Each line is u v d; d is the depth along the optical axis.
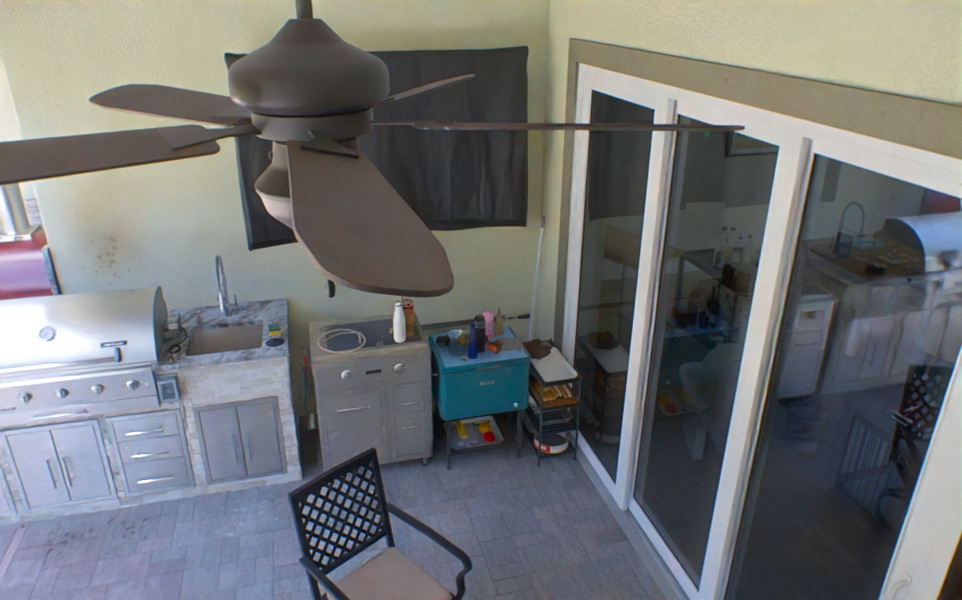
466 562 2.934
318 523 3.001
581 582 3.542
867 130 1.955
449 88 4.092
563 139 4.266
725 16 2.571
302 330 4.686
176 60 3.859
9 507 3.858
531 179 4.689
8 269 4.210
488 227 4.745
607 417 4.924
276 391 4.015
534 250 4.904
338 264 0.541
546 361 4.443
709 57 2.697
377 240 0.622
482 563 3.662
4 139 4.815
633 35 3.273
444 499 4.128
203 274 4.365
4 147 0.943
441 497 4.144
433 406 4.872
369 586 3.013
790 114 2.257
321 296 4.625
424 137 4.177
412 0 4.057
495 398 4.229
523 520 3.963
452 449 4.391
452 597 3.039
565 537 3.838
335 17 3.985
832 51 2.078
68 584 3.509
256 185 1.150
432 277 0.561
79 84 3.780
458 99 4.126
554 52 4.266
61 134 3.852
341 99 1.030
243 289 4.470
